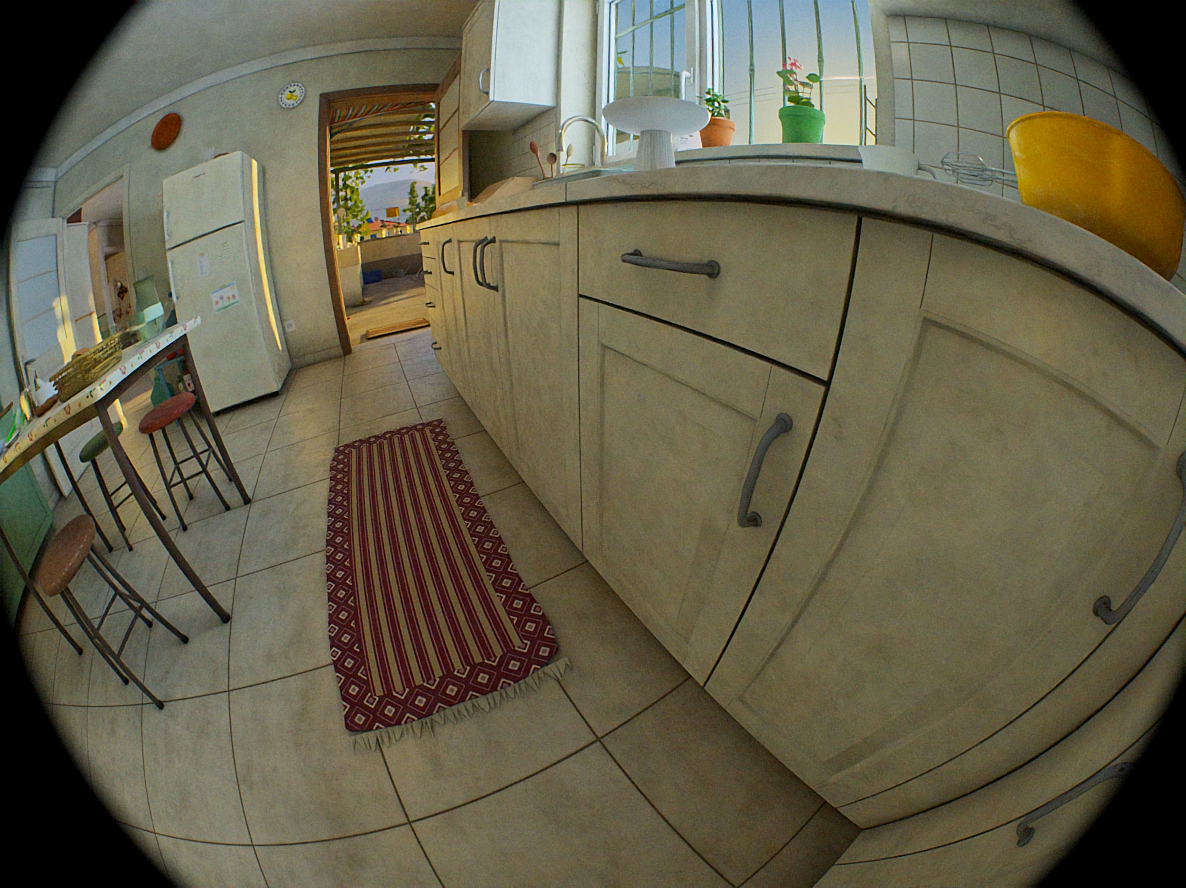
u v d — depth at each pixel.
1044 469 0.145
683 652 0.626
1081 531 0.115
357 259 4.338
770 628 0.424
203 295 1.323
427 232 1.605
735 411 0.409
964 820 0.113
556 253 0.638
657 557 0.617
